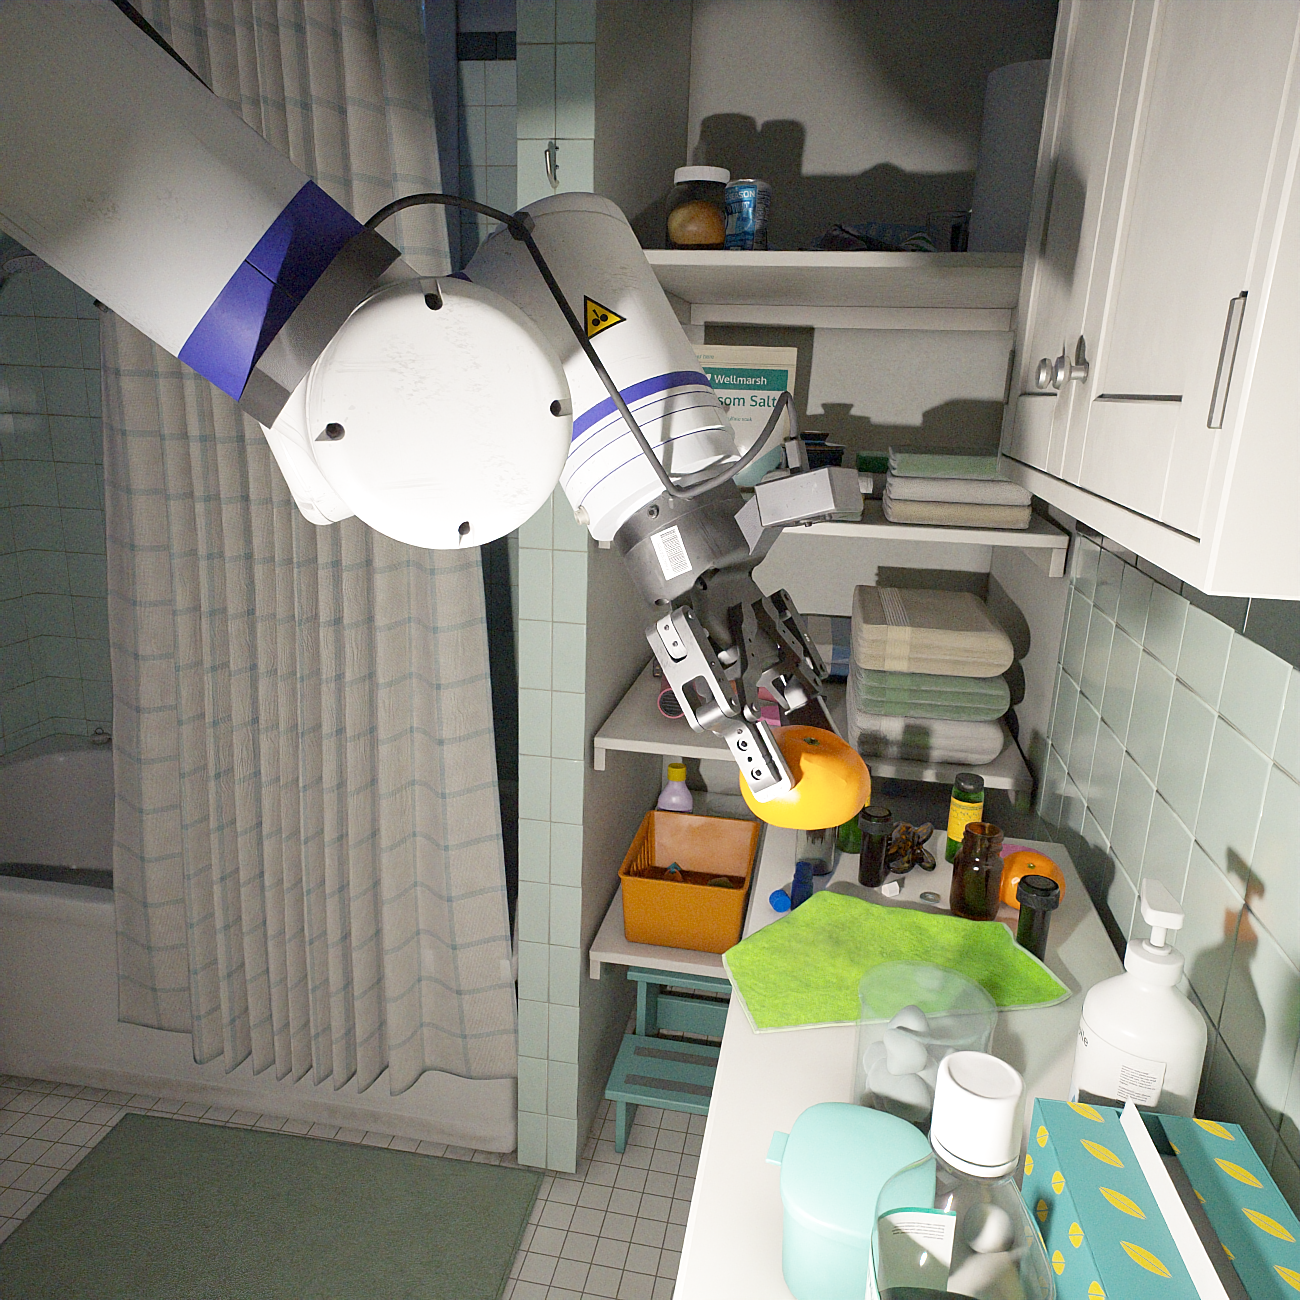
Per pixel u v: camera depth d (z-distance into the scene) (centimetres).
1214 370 42.6
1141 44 59.9
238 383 38.6
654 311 54.0
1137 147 59.7
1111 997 66.2
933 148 195.3
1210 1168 58.4
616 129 146.1
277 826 166.8
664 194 184.5
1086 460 63.3
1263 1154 69.5
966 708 151.3
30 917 187.1
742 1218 64.1
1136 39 61.2
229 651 159.3
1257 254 39.3
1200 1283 50.5
